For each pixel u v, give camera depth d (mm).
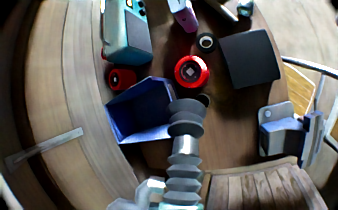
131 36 221
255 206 605
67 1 167
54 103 195
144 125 424
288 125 166
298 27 439
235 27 217
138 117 427
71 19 217
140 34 255
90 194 217
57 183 143
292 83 603
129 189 358
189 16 192
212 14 229
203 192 1045
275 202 505
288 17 463
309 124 104
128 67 395
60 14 164
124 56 232
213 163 345
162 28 301
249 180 967
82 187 205
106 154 327
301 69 585
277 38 638
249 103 257
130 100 424
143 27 268
